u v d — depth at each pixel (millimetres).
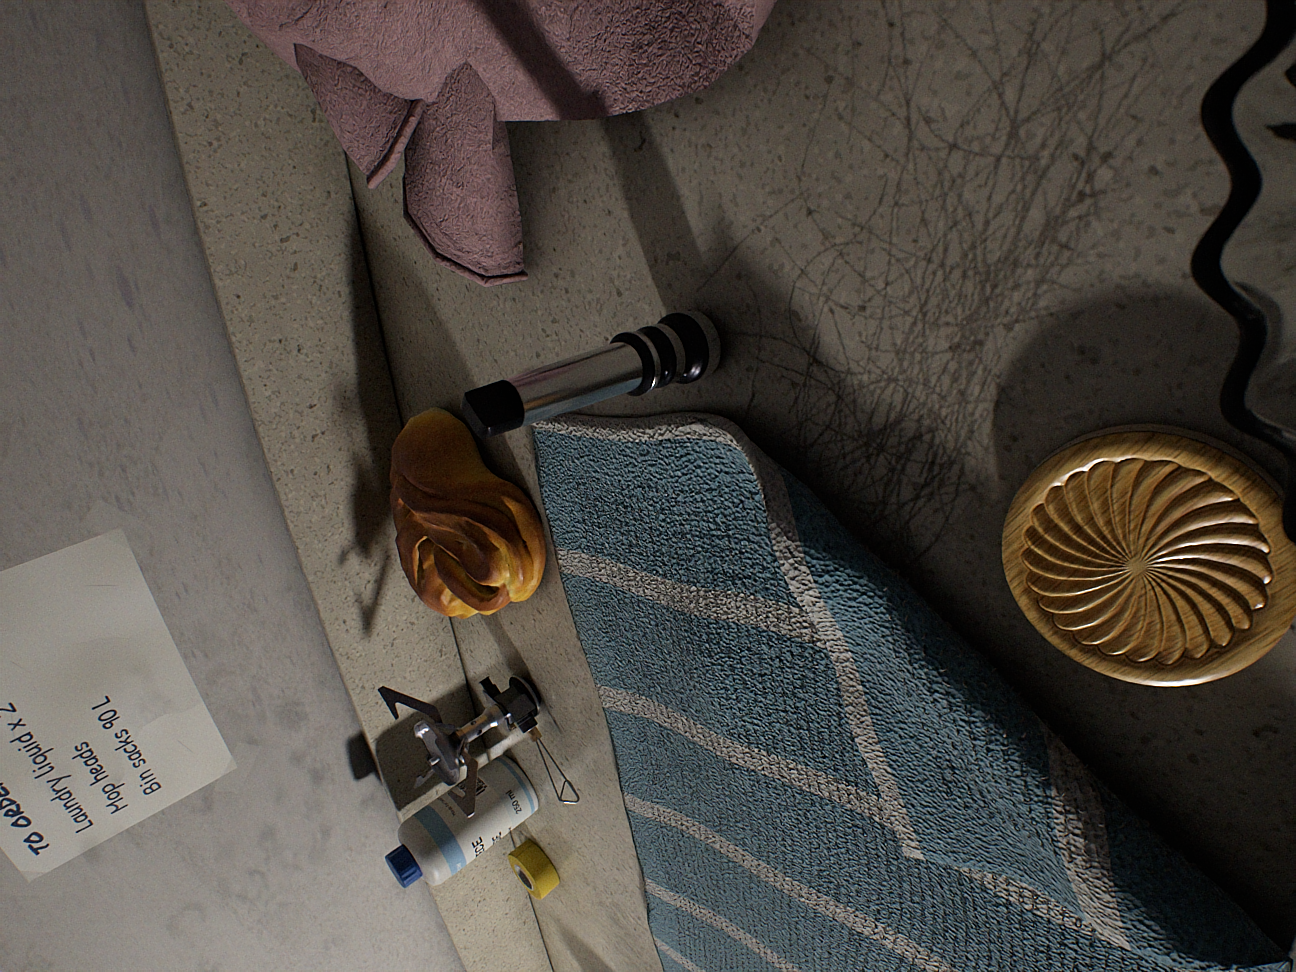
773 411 244
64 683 367
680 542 302
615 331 287
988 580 206
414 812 578
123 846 411
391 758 546
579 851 557
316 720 506
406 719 548
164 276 361
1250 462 142
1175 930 172
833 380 221
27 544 339
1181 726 176
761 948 390
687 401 272
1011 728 197
